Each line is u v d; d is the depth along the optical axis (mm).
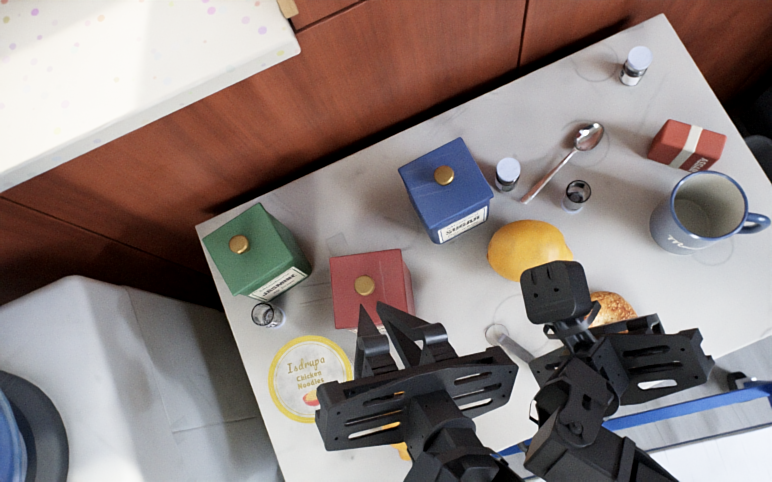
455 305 734
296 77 629
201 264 1026
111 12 564
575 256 726
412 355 482
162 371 751
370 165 786
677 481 425
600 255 722
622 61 768
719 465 781
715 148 671
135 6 562
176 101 549
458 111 785
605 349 486
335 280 653
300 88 651
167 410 721
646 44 769
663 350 481
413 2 591
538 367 550
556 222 738
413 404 409
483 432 699
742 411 1410
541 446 420
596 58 774
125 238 817
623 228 725
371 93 722
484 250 743
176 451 700
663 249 714
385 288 643
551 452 417
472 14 652
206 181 760
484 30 692
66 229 732
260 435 967
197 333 903
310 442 724
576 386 443
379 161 786
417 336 457
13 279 799
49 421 604
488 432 698
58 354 641
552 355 535
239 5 547
